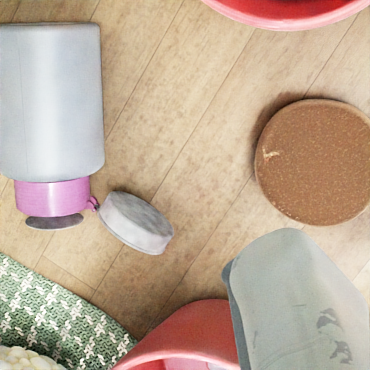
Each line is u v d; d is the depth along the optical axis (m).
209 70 0.358
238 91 0.358
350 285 0.082
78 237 0.405
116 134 0.381
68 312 0.420
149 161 0.381
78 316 0.419
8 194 0.408
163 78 0.365
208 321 0.346
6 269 0.422
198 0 0.349
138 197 0.389
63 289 0.416
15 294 0.426
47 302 0.422
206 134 0.369
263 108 0.358
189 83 0.363
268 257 0.079
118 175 0.388
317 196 0.345
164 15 0.355
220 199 0.378
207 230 0.385
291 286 0.074
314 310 0.068
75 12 0.365
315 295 0.071
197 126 0.369
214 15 0.349
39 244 0.413
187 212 0.385
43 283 0.419
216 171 0.374
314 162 0.340
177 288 0.401
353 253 0.370
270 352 0.066
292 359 0.064
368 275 0.372
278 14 0.258
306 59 0.345
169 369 0.409
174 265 0.396
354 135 0.331
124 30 0.362
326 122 0.332
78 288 0.416
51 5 0.367
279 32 0.344
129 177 0.386
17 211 0.410
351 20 0.334
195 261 0.393
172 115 0.370
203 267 0.393
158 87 0.367
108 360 0.425
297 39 0.343
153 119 0.373
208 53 0.356
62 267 0.414
